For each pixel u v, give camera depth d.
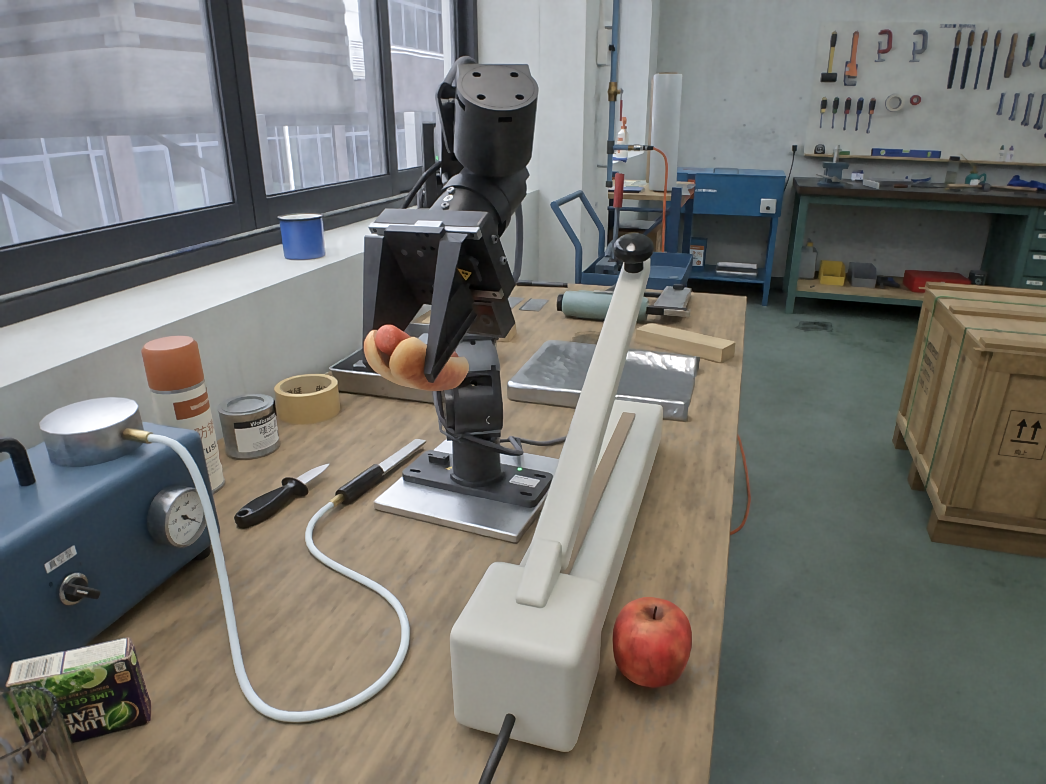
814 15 4.549
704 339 1.380
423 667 0.608
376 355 0.489
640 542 0.785
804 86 4.730
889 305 4.885
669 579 0.722
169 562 0.693
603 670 0.604
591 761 0.517
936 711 1.550
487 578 0.559
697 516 0.834
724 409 1.132
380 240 0.513
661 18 4.845
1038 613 1.850
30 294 0.984
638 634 0.555
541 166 2.493
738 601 1.928
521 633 0.498
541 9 2.291
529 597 0.526
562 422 1.088
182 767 0.509
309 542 0.772
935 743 1.468
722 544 0.779
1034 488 2.021
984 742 1.464
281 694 0.578
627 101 4.761
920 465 2.408
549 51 2.335
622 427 0.905
